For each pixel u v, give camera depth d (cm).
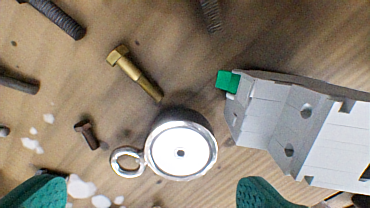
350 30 11.9
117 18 11.9
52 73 13.5
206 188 17.8
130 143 15.9
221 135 15.3
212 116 14.6
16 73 13.5
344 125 5.2
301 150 6.0
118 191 18.2
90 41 12.5
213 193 18.1
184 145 12.4
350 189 6.0
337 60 12.7
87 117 14.9
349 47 12.3
